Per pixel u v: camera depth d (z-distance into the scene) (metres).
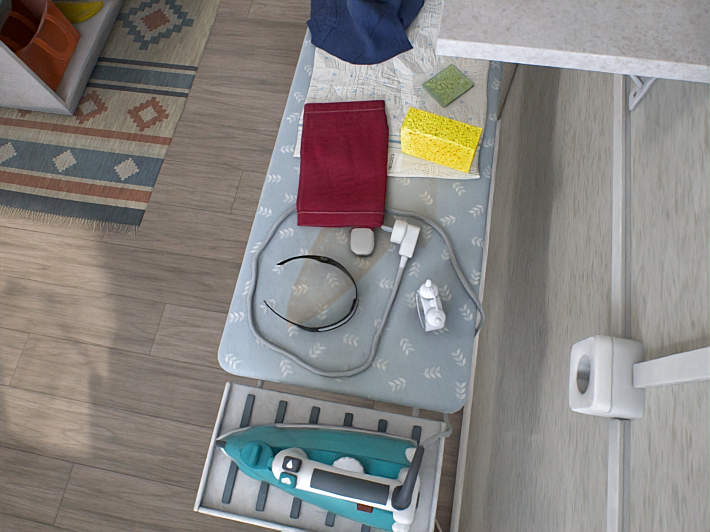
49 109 1.986
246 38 2.086
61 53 1.832
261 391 0.708
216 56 2.063
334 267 0.744
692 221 0.396
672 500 0.364
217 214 1.809
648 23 0.377
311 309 0.724
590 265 0.619
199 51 2.073
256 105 1.964
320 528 0.643
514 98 1.515
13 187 1.901
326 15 0.890
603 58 0.372
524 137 1.236
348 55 0.872
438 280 0.727
